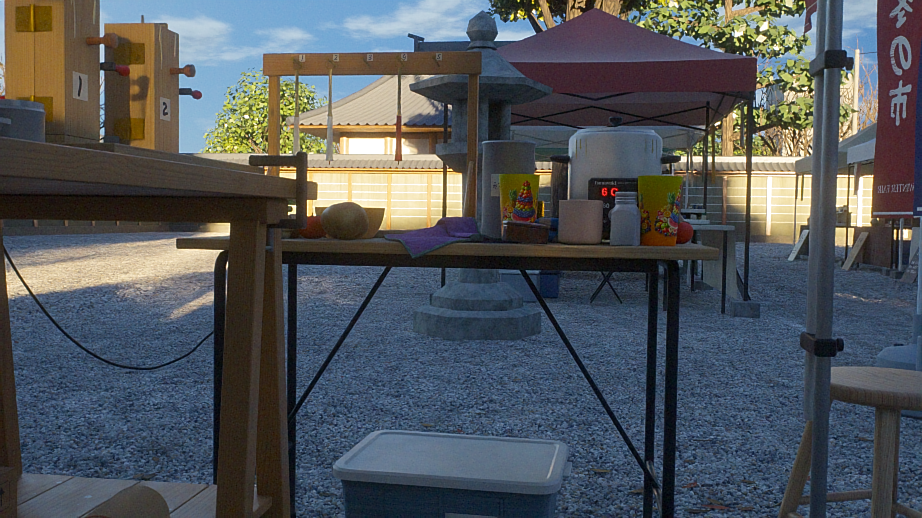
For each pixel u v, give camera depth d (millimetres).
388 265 1590
